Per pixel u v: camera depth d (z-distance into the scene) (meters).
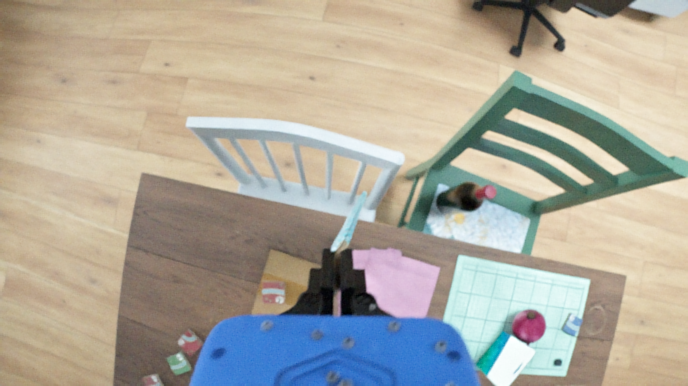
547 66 1.445
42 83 1.494
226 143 1.444
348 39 1.466
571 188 0.721
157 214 0.683
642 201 1.391
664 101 1.424
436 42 1.459
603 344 0.644
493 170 1.416
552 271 0.659
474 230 0.949
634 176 0.547
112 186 1.444
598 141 0.526
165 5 1.504
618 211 1.391
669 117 1.418
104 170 1.450
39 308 1.412
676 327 1.344
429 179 0.963
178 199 0.684
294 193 0.967
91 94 1.479
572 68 1.443
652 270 1.367
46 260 1.427
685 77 1.431
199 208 0.682
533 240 0.945
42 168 1.460
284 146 1.439
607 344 0.643
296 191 0.967
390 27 1.468
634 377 1.332
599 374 0.639
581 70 1.442
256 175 0.863
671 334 1.342
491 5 1.398
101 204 1.439
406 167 1.424
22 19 1.526
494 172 1.416
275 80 1.459
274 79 1.459
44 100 1.487
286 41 1.471
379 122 1.438
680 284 1.358
